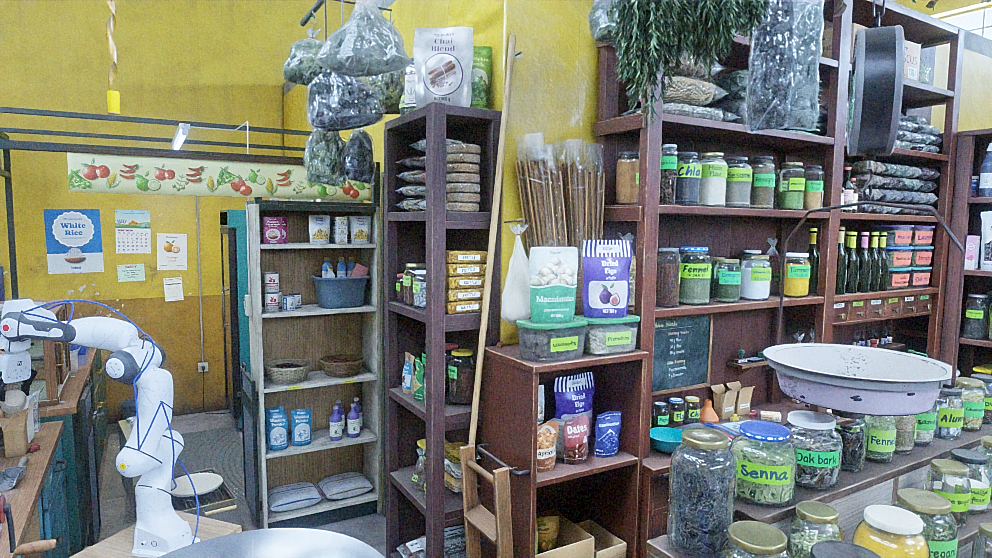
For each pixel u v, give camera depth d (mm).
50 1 4952
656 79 1429
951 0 6425
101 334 2065
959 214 3452
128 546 2151
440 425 2312
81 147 2893
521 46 2336
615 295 2275
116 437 5108
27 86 4931
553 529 2451
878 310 3241
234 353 5235
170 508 2173
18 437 2461
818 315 2965
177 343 5669
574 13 2443
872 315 3216
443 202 2234
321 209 3490
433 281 2243
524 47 2343
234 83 5707
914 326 3873
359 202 3920
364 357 3831
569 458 2276
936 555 1126
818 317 2966
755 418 2953
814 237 3103
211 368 5836
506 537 2110
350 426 3757
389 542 2761
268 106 5875
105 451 4793
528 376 2094
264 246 3355
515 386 2170
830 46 2990
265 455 3458
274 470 3793
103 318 2104
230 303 5183
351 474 3946
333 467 3981
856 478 1306
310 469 3906
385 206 2629
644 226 2311
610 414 2373
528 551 2138
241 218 5165
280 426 3540
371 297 3791
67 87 5067
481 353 2328
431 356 2270
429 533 2353
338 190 3519
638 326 2359
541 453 2196
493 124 2307
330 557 496
